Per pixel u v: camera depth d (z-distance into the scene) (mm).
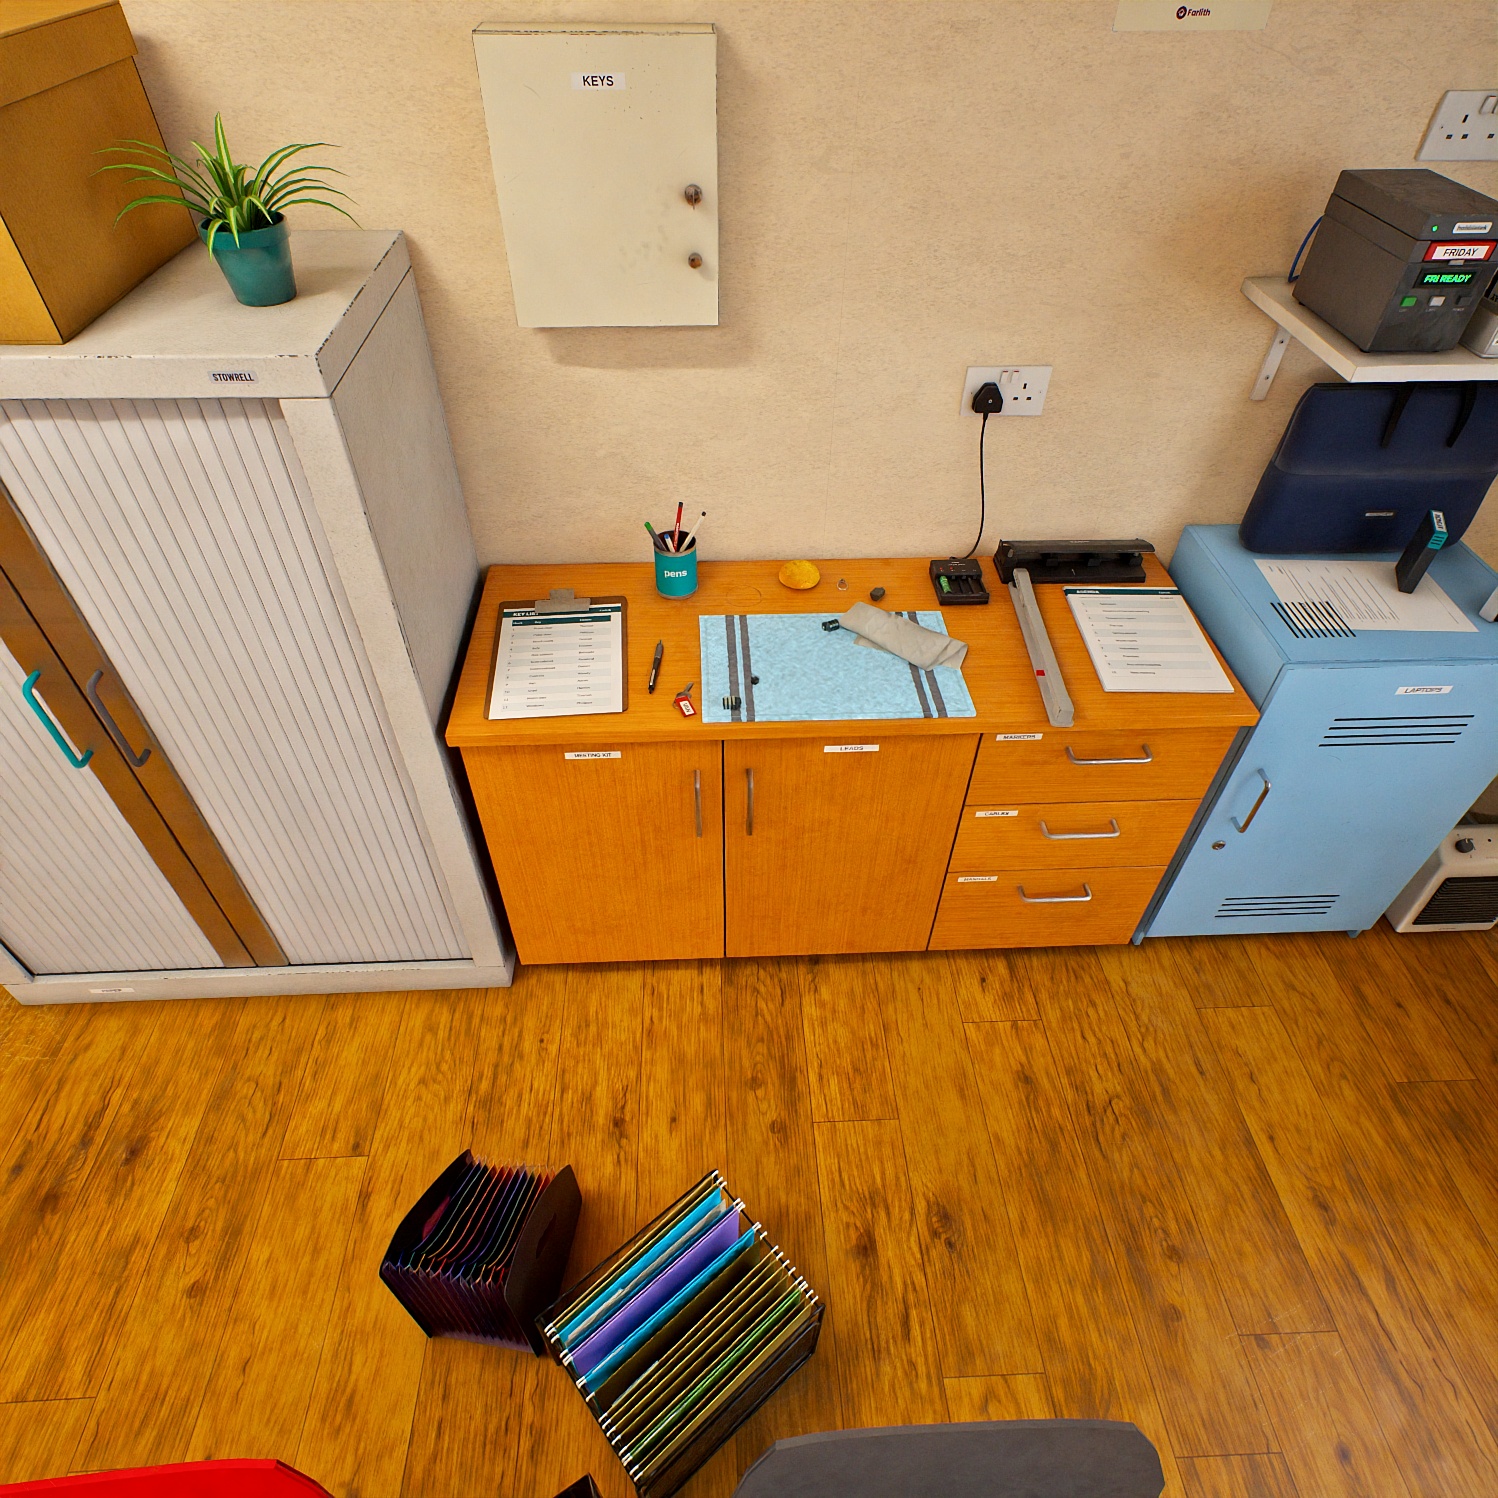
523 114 1249
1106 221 1451
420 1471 1405
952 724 1496
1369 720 1597
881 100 1328
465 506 1711
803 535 1813
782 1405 1466
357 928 1854
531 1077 1846
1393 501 1660
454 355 1546
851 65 1298
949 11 1262
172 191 1293
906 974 2019
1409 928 2090
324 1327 1538
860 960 2043
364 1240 1632
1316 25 1293
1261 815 1760
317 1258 1611
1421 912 2049
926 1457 796
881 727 1494
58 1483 757
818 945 1942
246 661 1384
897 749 1551
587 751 1521
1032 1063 1876
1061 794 1648
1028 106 1342
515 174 1297
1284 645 1545
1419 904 2038
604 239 1358
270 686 1419
